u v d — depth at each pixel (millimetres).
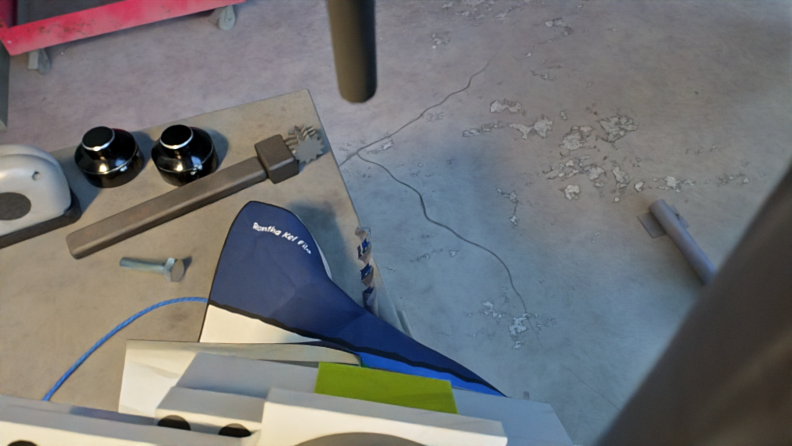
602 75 1825
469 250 1491
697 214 1528
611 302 1398
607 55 1875
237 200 509
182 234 491
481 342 1353
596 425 1242
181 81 1880
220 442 116
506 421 143
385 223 1547
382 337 379
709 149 1647
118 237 481
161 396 282
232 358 152
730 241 1479
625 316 1377
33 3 1954
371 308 401
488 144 1688
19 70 1937
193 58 1939
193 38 1996
